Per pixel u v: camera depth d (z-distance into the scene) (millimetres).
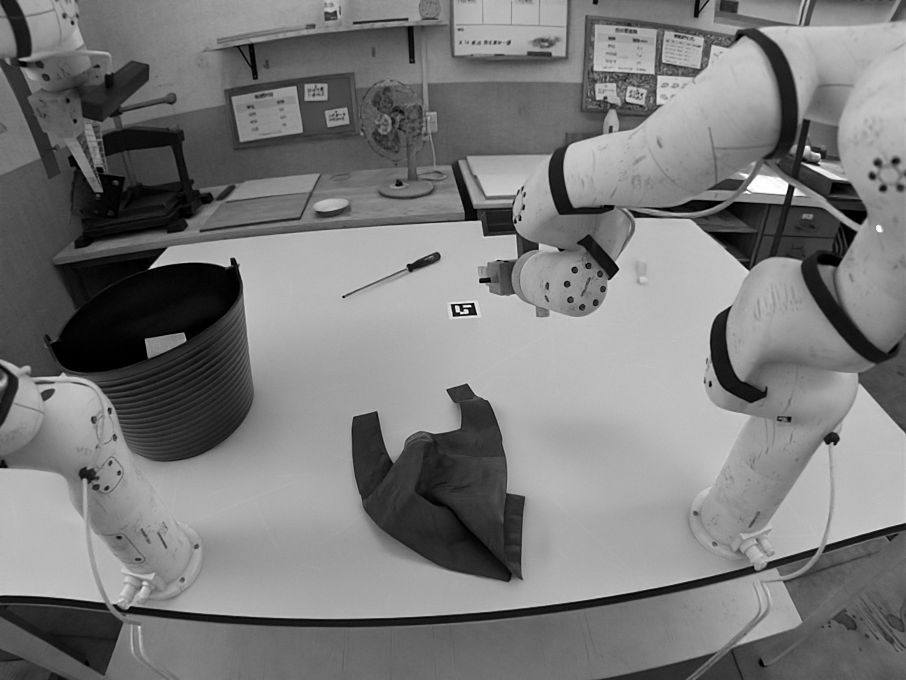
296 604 551
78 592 531
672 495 670
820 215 1768
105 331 772
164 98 1486
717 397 474
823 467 681
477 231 1452
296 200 1785
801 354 367
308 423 814
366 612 546
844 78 297
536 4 1741
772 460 483
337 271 1264
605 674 936
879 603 1155
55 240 1593
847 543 581
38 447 383
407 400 857
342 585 575
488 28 1795
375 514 621
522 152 2148
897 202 230
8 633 660
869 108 224
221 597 552
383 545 624
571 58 1899
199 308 871
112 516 457
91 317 744
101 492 436
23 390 333
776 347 373
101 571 562
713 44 1844
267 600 553
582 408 829
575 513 657
